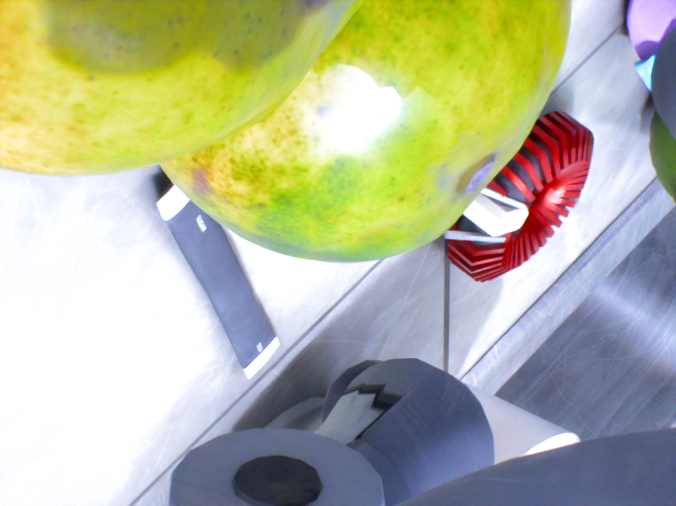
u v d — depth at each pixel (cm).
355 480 14.6
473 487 6.0
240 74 20.2
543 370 105.1
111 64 19.1
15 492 38.6
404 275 49.6
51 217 32.3
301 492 14.3
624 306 105.8
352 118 26.8
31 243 32.4
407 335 53.3
